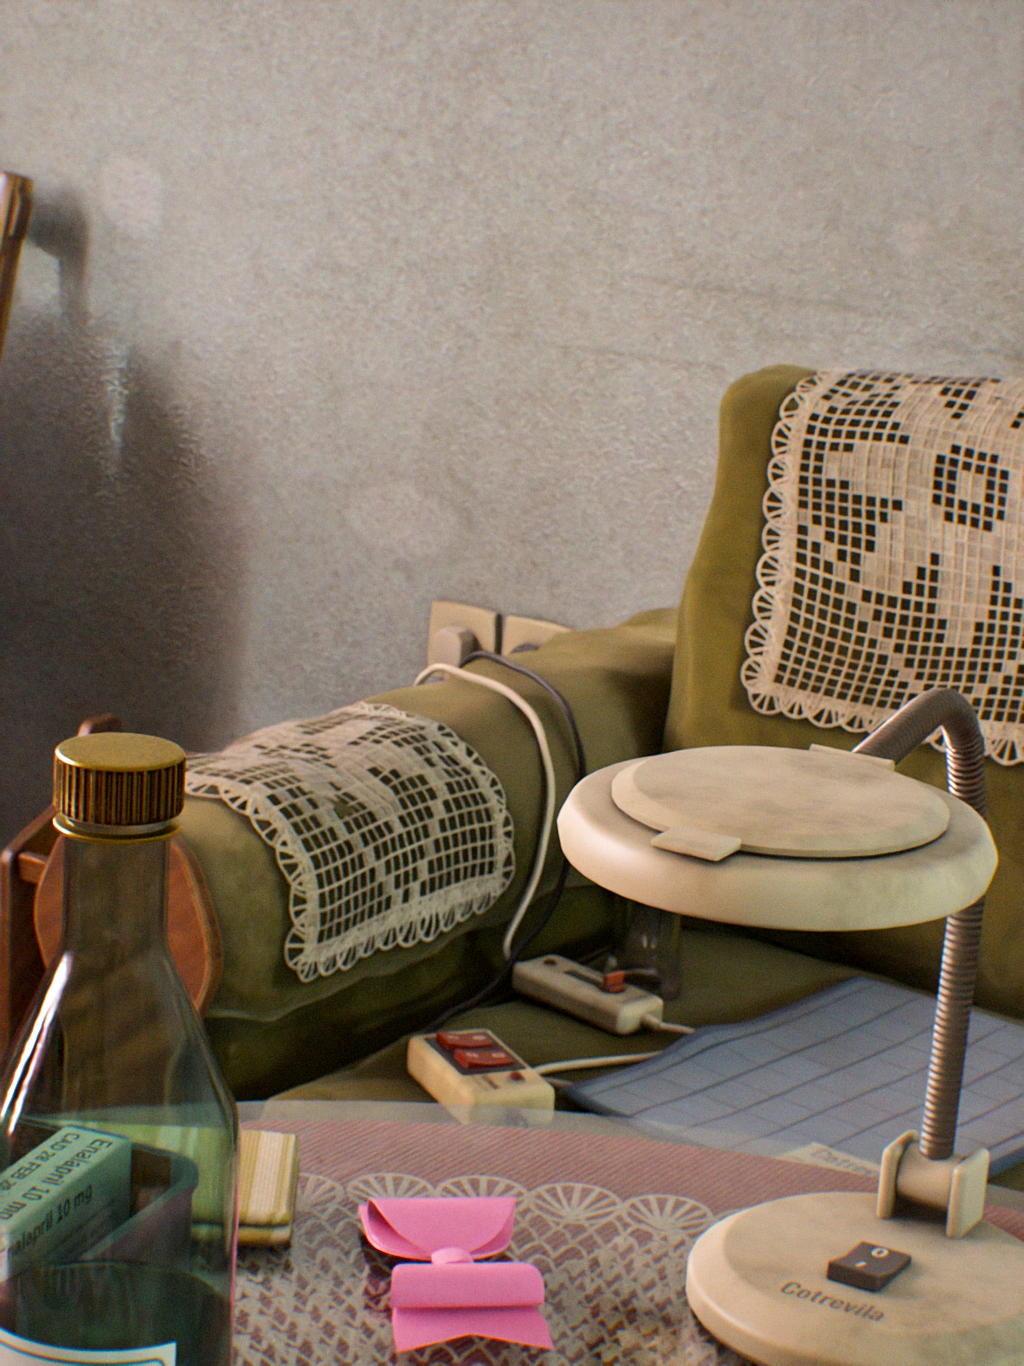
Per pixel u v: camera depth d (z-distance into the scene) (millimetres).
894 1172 1106
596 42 2784
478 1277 1048
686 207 2761
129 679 3257
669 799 896
